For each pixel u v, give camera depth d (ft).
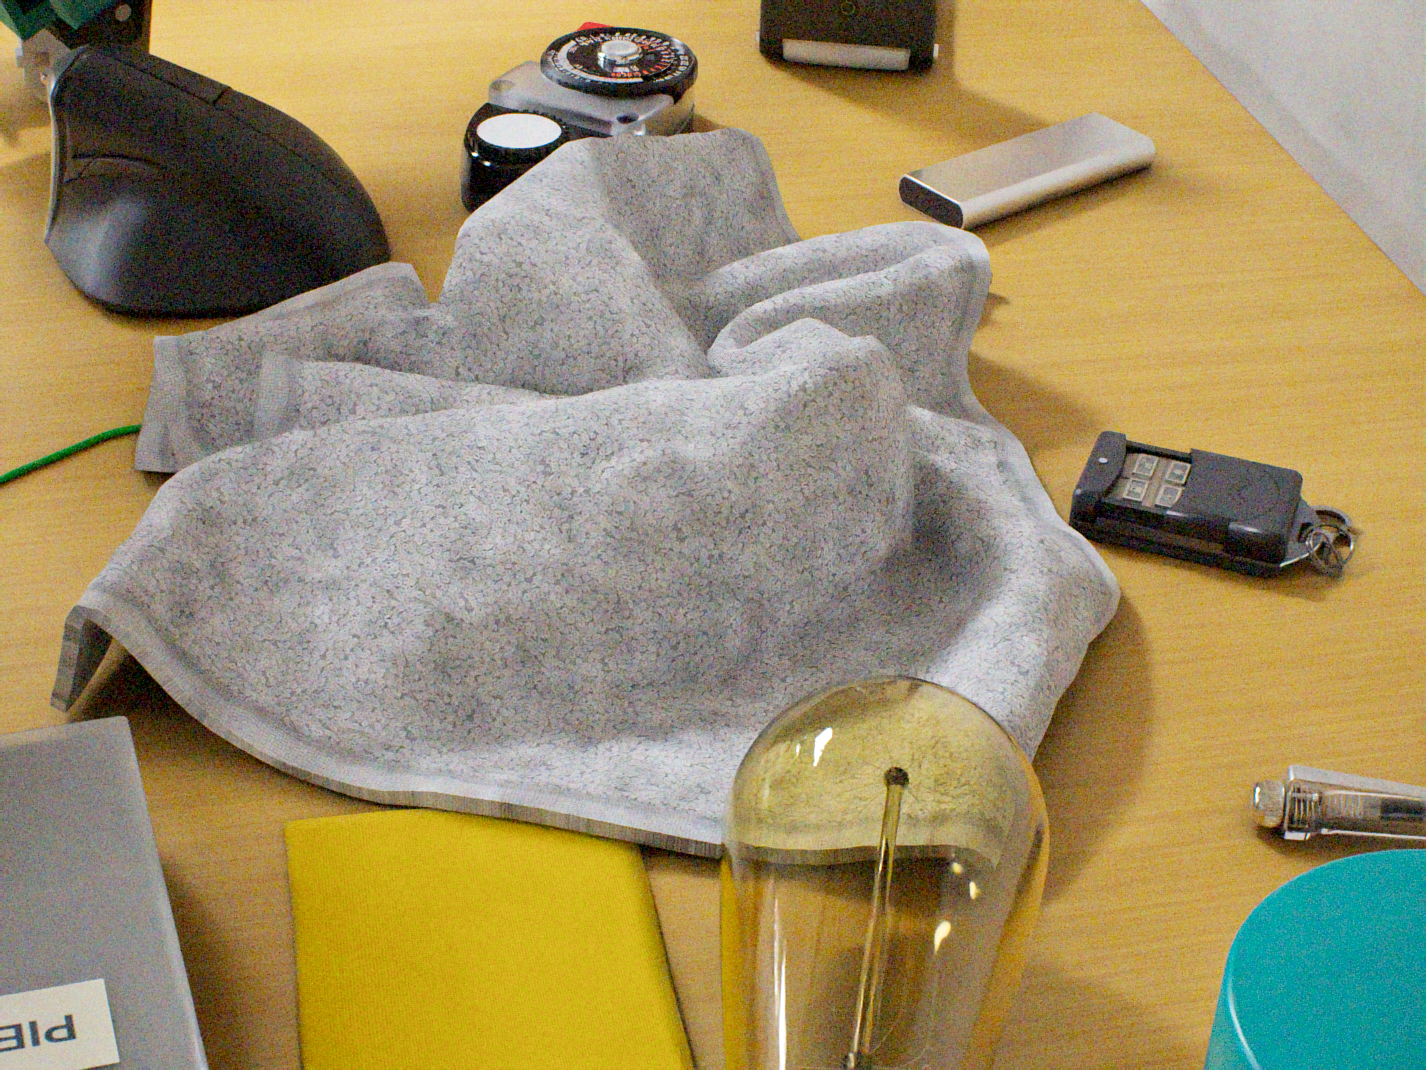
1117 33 3.110
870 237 2.359
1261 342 2.470
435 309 2.149
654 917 1.751
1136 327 2.485
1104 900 1.786
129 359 2.361
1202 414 2.351
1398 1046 0.806
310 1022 1.653
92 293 2.428
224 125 2.428
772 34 2.945
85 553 2.095
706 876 1.793
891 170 2.757
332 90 2.880
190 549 1.925
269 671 1.891
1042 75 2.991
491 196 2.593
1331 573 2.130
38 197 2.633
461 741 1.881
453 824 1.817
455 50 2.986
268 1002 1.671
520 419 1.961
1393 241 2.837
